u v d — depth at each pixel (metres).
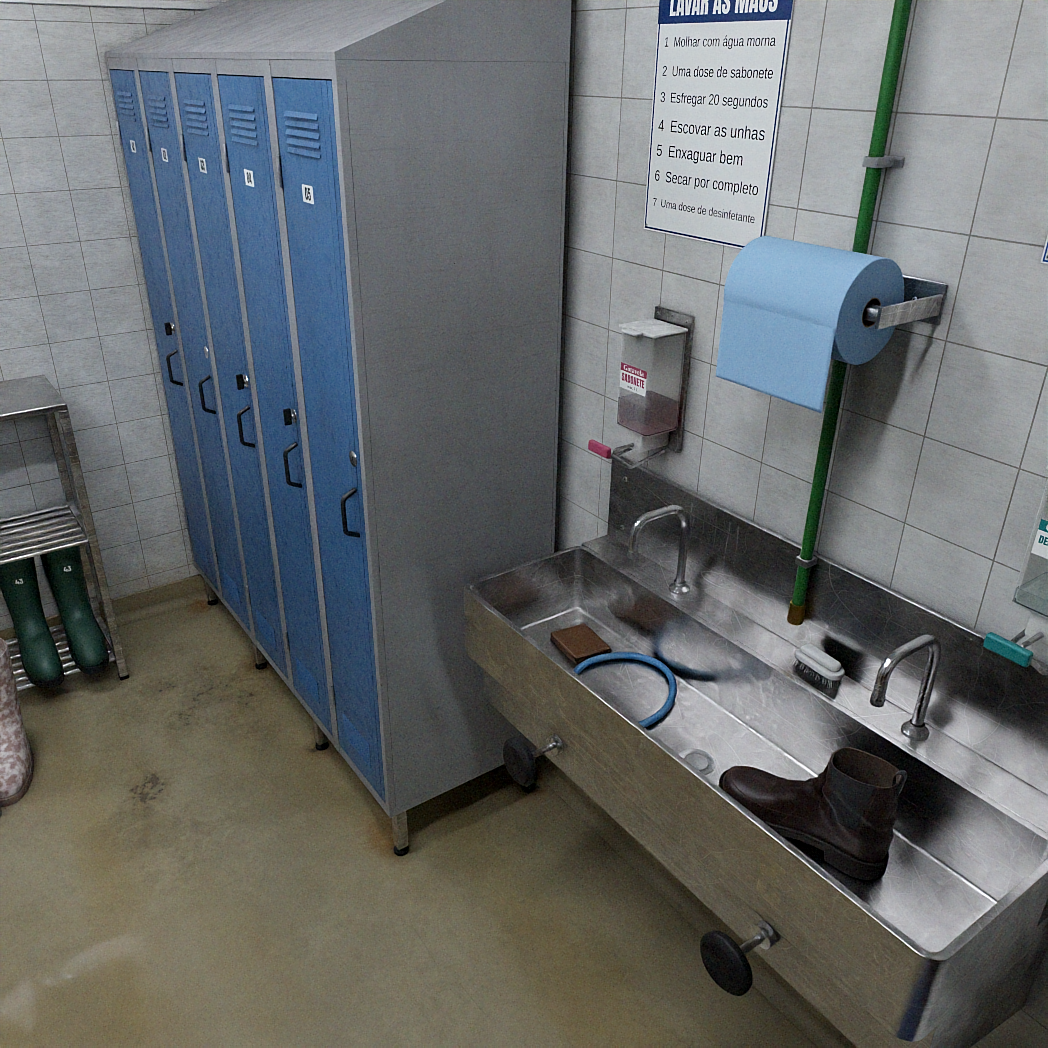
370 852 2.391
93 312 2.917
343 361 1.804
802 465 1.611
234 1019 1.971
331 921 2.198
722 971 1.392
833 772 1.391
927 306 1.302
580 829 2.469
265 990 2.033
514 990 2.039
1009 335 1.257
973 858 1.403
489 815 2.512
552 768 2.634
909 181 1.318
